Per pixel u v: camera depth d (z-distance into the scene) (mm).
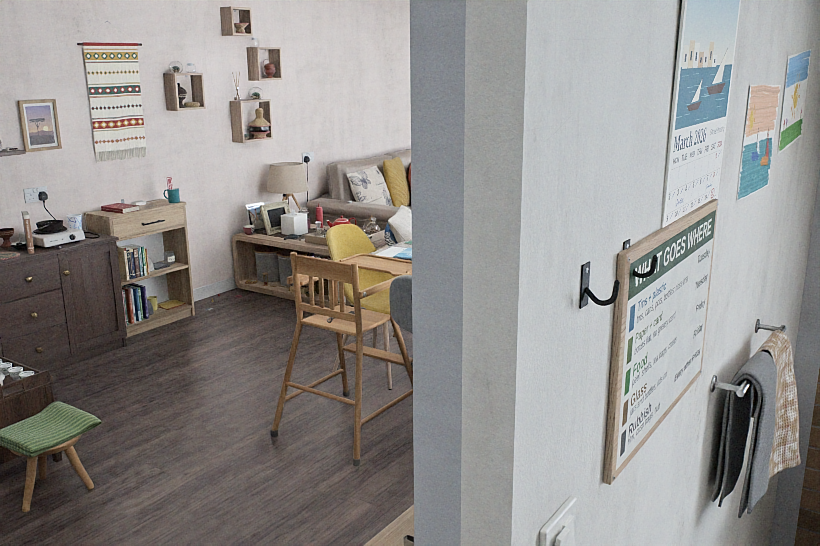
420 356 807
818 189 2355
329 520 3081
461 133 719
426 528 858
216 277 6039
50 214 4796
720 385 1491
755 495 1565
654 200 1027
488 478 793
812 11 1832
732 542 2001
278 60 6108
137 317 5204
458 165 729
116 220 4913
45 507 3191
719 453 1571
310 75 6582
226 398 4197
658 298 1066
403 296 3422
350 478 3387
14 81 4528
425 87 730
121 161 5193
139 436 3783
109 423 3922
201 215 5826
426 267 777
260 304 5793
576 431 908
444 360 791
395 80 7584
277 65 6126
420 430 830
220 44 5739
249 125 5994
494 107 694
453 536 838
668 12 963
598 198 857
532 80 683
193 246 5806
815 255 2401
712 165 1239
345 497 3241
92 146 5001
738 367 1710
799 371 2506
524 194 703
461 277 756
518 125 685
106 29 4963
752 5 1324
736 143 1376
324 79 6734
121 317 4886
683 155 1092
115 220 4907
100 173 5077
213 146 5825
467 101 708
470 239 740
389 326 5292
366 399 4167
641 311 1009
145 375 4513
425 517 855
